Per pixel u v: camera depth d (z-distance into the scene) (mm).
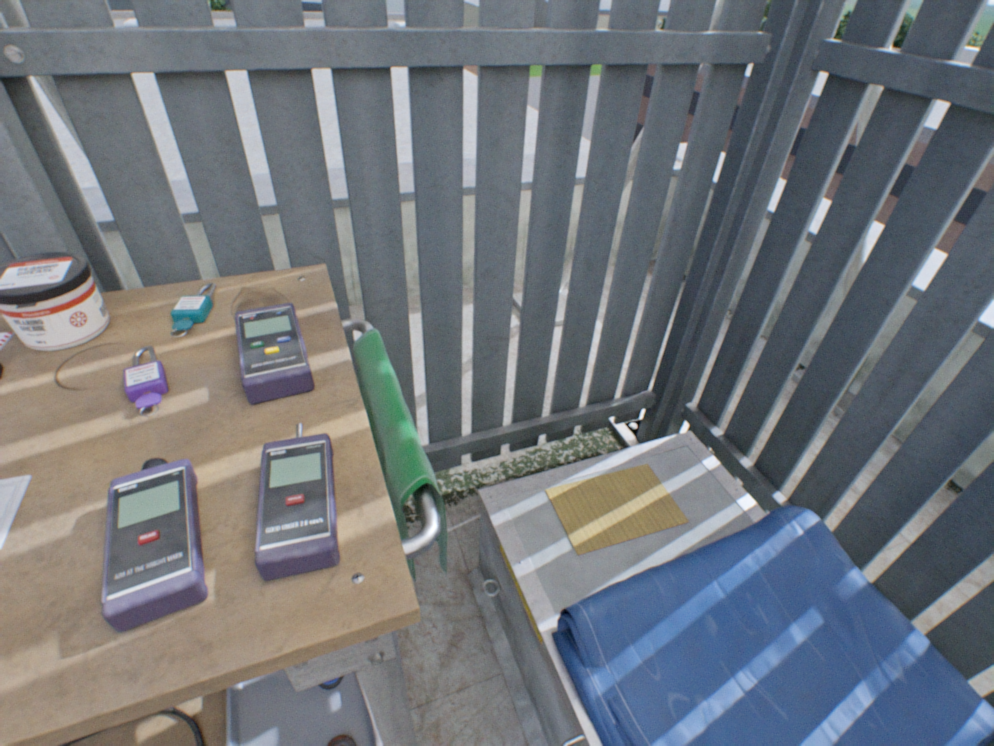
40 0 618
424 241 1002
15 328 583
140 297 703
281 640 367
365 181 893
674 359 1436
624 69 935
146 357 605
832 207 1017
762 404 1287
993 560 1418
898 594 1045
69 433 508
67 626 367
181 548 387
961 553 917
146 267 849
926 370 914
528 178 2205
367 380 680
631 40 878
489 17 806
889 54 841
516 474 1582
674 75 977
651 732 771
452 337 1173
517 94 895
